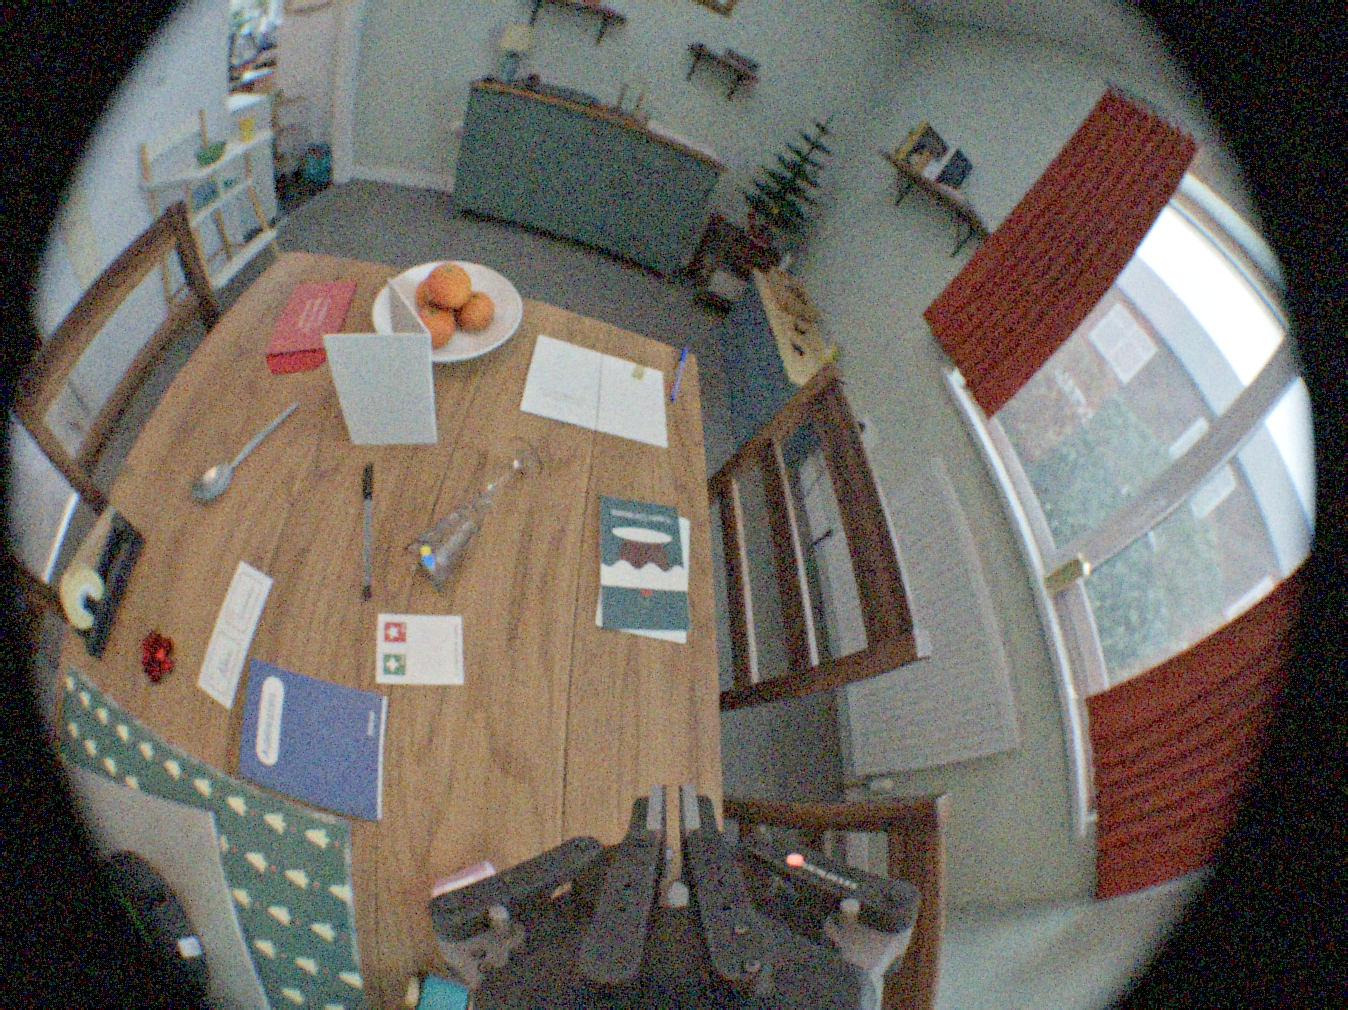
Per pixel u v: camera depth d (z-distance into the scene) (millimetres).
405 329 322
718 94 1650
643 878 73
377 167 1751
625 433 527
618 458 502
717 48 1414
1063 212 578
